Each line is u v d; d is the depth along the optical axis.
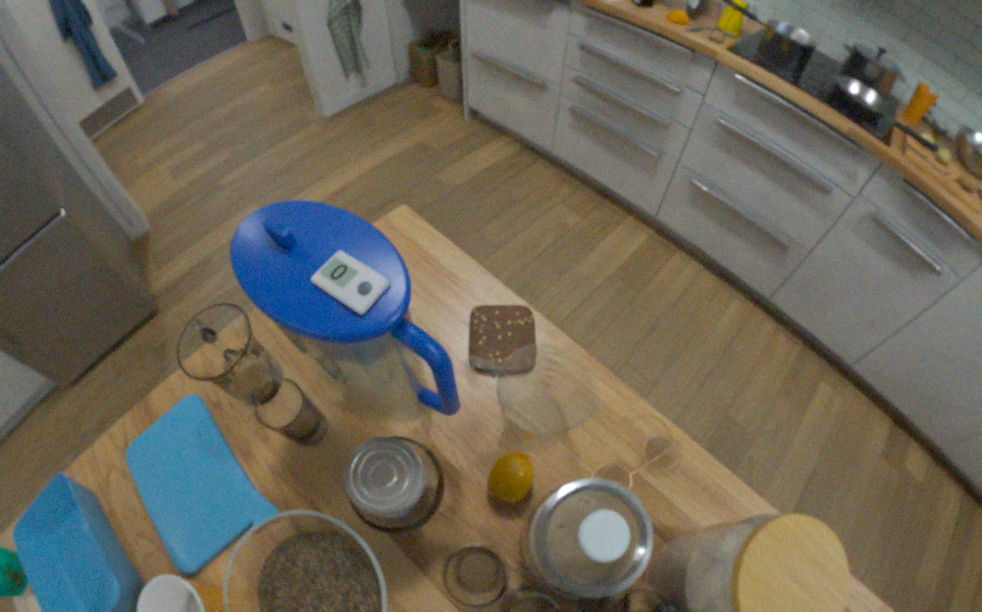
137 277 1.520
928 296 1.017
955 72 0.893
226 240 1.812
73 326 1.244
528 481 0.434
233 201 1.953
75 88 2.055
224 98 2.532
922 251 0.954
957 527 1.109
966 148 0.881
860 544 1.137
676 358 1.547
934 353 1.081
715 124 1.302
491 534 0.434
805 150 1.114
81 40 1.828
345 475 0.356
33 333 1.100
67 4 1.597
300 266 0.310
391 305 0.297
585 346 1.567
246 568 0.394
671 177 1.590
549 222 1.891
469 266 0.625
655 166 1.613
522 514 0.446
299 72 2.675
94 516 0.366
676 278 1.746
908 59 1.008
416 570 0.410
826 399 1.451
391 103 2.405
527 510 0.449
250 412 0.495
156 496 0.415
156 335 1.531
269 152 2.163
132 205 1.716
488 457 0.480
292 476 0.456
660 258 1.802
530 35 1.609
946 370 1.064
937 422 1.175
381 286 0.297
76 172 1.362
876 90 1.033
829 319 1.390
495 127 2.272
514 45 1.706
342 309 0.293
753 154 1.265
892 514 1.181
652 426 0.502
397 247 0.642
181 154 2.194
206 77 2.746
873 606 0.360
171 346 1.507
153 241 1.812
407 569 0.410
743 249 1.533
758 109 1.152
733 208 1.424
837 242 1.202
